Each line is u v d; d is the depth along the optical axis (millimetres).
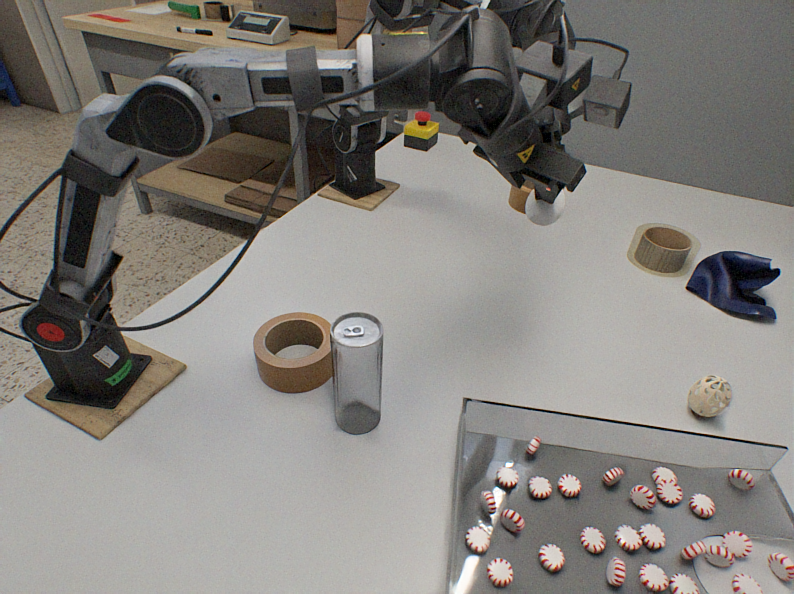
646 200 1114
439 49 404
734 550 504
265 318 763
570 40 594
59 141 3144
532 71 490
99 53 2007
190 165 2482
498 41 406
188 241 2325
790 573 480
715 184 1154
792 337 773
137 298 1992
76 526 509
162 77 389
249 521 518
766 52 990
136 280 2082
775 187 1106
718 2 981
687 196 1136
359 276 856
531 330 763
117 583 469
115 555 488
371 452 586
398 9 759
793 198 1102
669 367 713
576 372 698
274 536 507
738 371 712
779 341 765
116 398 619
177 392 646
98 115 415
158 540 500
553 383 681
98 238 490
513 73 430
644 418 640
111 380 614
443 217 1024
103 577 473
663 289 858
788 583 492
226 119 2814
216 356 697
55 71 3380
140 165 2754
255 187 2239
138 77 1991
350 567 486
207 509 526
